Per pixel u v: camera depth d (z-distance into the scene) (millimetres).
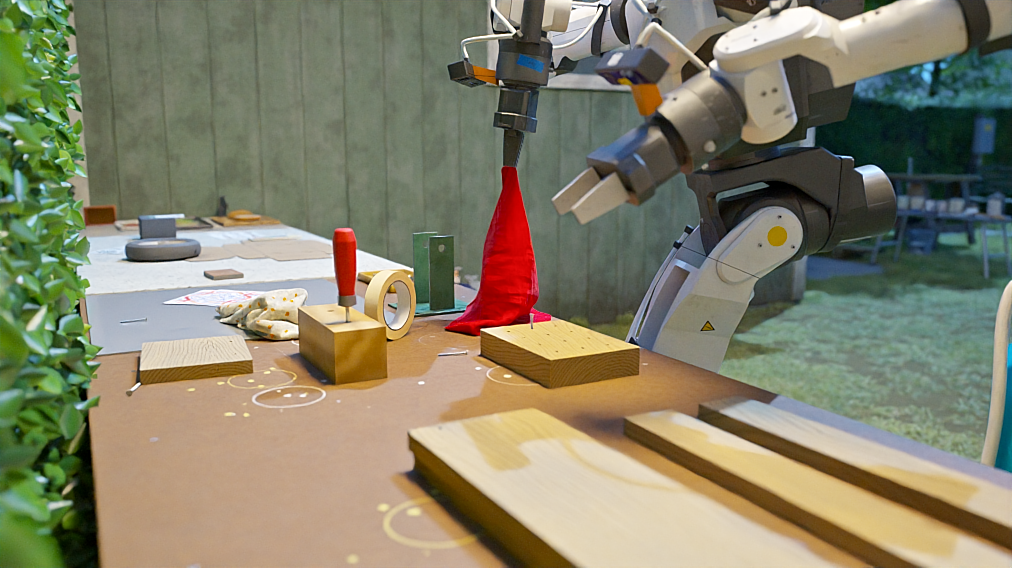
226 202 3712
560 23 1308
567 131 4509
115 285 1818
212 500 701
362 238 4041
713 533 558
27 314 806
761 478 699
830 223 1233
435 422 901
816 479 697
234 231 3028
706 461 746
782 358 4058
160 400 981
